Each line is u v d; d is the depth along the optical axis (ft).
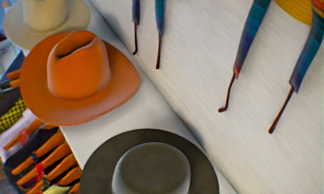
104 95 3.459
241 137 2.643
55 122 3.152
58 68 3.105
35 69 3.535
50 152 4.141
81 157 3.014
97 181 2.882
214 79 2.683
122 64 3.771
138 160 2.681
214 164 3.140
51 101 3.341
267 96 2.226
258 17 1.934
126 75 3.655
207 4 2.417
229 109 2.652
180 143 3.230
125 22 3.731
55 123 3.143
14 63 4.678
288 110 2.100
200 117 3.079
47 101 3.338
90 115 3.169
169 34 3.023
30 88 3.404
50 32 3.930
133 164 2.652
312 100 1.901
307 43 1.688
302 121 2.026
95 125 3.246
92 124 3.248
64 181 3.534
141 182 2.563
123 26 3.815
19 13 4.117
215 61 2.586
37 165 3.682
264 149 2.445
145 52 3.570
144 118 3.369
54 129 3.886
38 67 3.560
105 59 3.336
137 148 2.736
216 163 3.124
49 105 3.310
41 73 3.543
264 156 2.473
